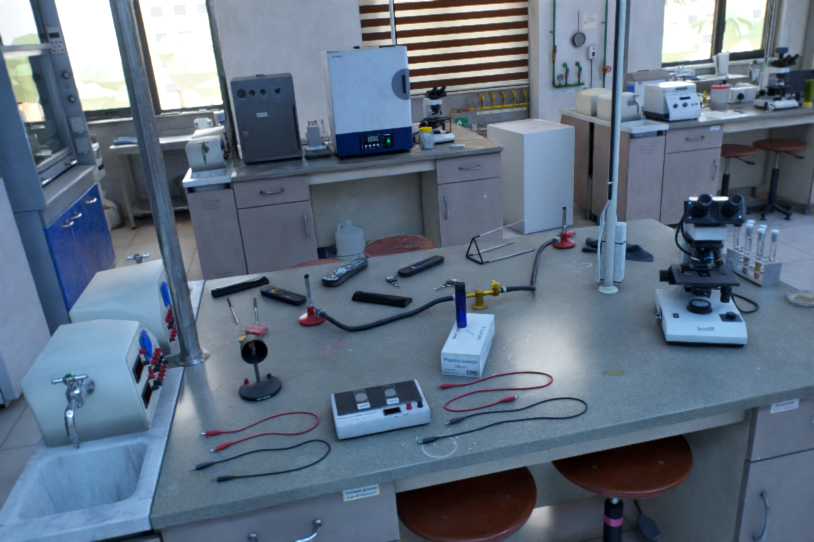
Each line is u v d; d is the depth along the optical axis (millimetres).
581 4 6371
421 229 4808
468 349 1532
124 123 6091
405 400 1376
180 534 1218
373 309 1928
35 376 1313
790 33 7246
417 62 6409
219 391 1548
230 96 5967
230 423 1417
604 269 1914
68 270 3887
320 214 4604
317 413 1429
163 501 1193
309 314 1866
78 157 4569
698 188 4701
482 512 1525
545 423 1335
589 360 1560
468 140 4440
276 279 2218
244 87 4024
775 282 1885
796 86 4854
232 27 5773
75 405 1258
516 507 1531
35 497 1261
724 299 1629
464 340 1576
